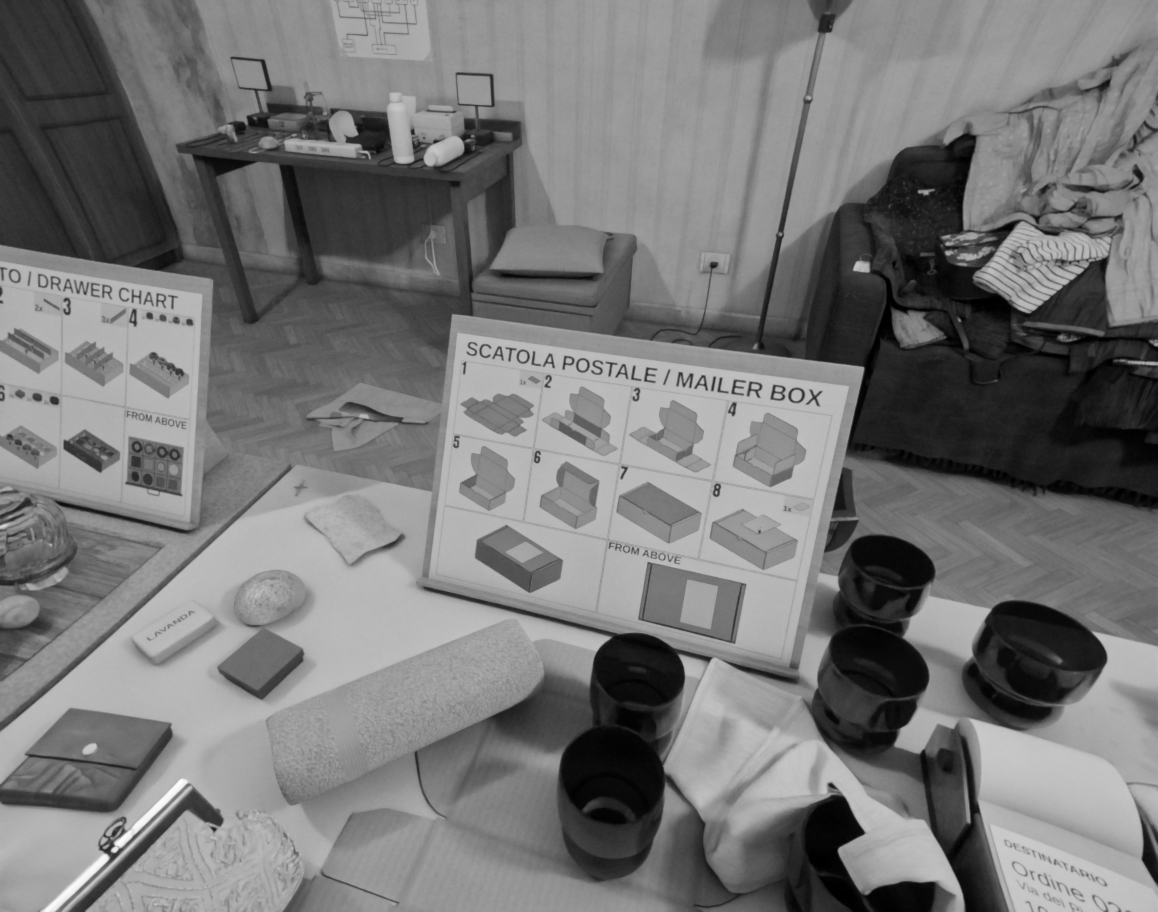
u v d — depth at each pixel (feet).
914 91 8.024
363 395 8.770
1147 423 6.267
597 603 2.571
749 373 2.322
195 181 11.695
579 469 2.527
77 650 2.537
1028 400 6.578
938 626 2.590
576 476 2.533
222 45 10.242
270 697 2.359
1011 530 6.661
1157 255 6.159
